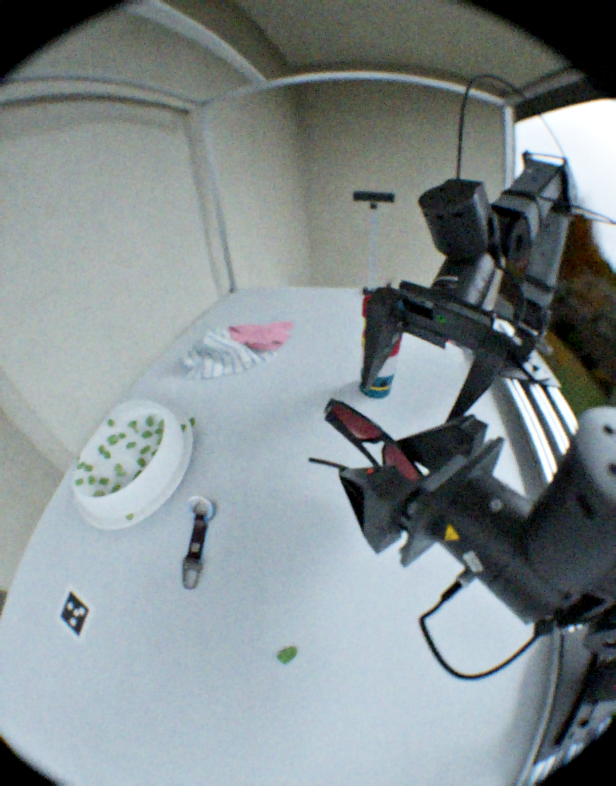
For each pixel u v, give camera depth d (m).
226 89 0.429
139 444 0.376
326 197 1.736
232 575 0.239
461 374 0.446
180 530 0.279
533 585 0.067
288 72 0.724
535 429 0.295
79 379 0.408
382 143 1.221
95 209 0.313
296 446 0.362
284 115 0.956
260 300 0.791
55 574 0.208
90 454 0.359
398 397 0.415
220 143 0.589
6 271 0.184
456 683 0.115
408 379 0.446
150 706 0.108
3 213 0.122
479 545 0.103
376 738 0.087
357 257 2.104
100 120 0.173
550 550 0.054
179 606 0.209
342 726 0.105
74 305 0.358
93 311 0.410
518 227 0.158
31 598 0.165
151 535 0.272
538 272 0.270
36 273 0.248
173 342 0.705
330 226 1.940
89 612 0.182
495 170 1.013
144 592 0.217
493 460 0.145
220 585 0.230
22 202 0.147
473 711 0.079
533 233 0.167
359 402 0.414
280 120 0.935
